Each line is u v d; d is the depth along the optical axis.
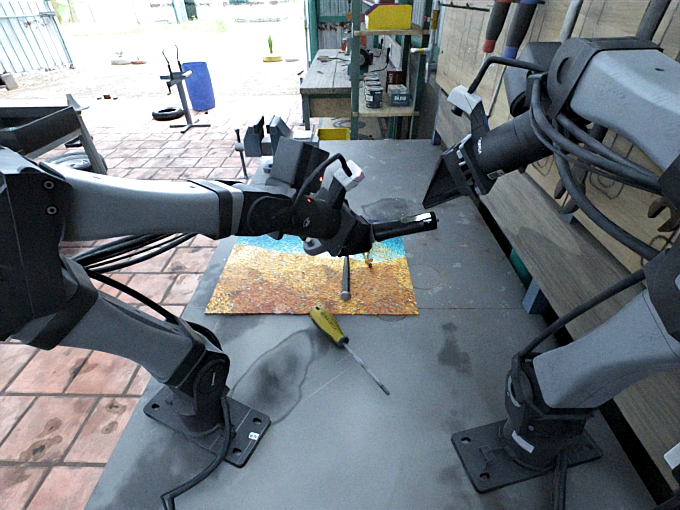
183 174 3.348
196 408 0.445
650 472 0.586
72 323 0.287
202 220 0.357
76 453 1.306
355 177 0.507
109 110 5.341
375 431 0.506
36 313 0.259
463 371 0.582
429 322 0.670
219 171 3.385
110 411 1.437
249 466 0.472
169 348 0.381
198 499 0.442
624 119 0.270
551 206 0.601
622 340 0.277
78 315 0.289
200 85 5.032
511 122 0.431
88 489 1.210
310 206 0.500
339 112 2.525
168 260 2.258
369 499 0.438
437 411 0.528
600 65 0.295
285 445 0.493
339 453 0.483
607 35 0.456
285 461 0.476
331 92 2.389
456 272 0.787
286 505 0.435
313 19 5.015
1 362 1.643
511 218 0.747
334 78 2.633
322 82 2.507
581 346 0.325
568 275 0.555
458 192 0.511
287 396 0.553
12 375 1.585
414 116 1.842
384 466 0.468
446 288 0.745
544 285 0.622
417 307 0.702
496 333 0.645
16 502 1.182
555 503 0.431
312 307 0.670
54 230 0.249
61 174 0.256
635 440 0.616
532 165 0.640
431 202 0.544
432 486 0.448
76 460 1.286
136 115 5.072
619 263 0.471
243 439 0.490
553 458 0.456
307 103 2.490
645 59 0.287
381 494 0.442
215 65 8.617
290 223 0.469
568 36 0.489
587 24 0.494
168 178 3.280
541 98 0.391
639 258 0.406
